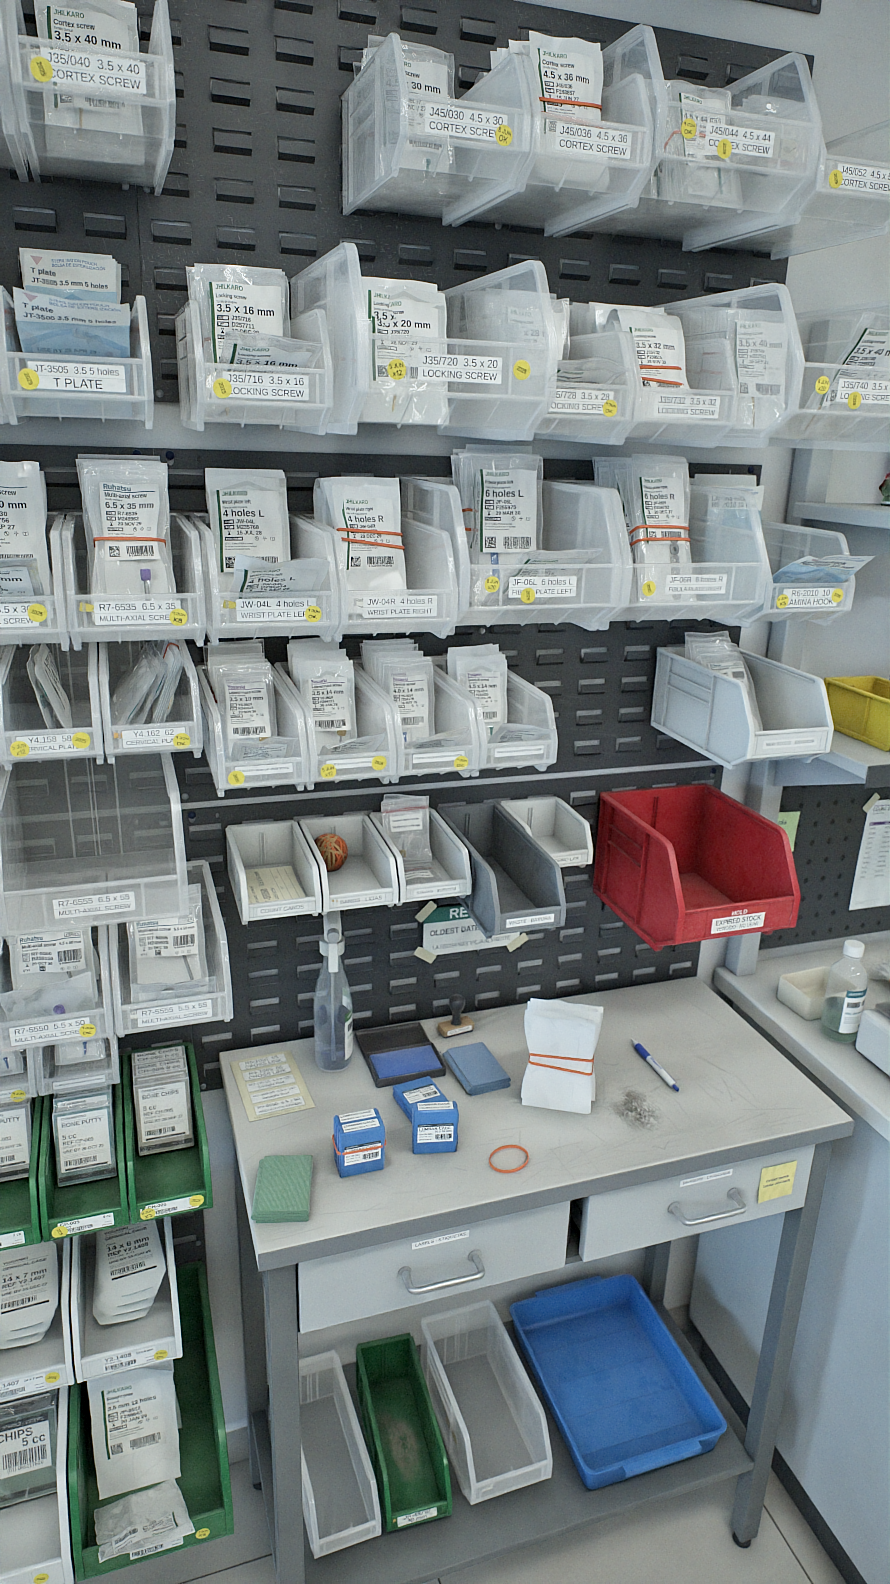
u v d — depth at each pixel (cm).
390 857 136.5
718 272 141.8
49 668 121.7
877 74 140.4
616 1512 159.0
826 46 136.9
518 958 169.6
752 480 148.4
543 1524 156.2
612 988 178.4
